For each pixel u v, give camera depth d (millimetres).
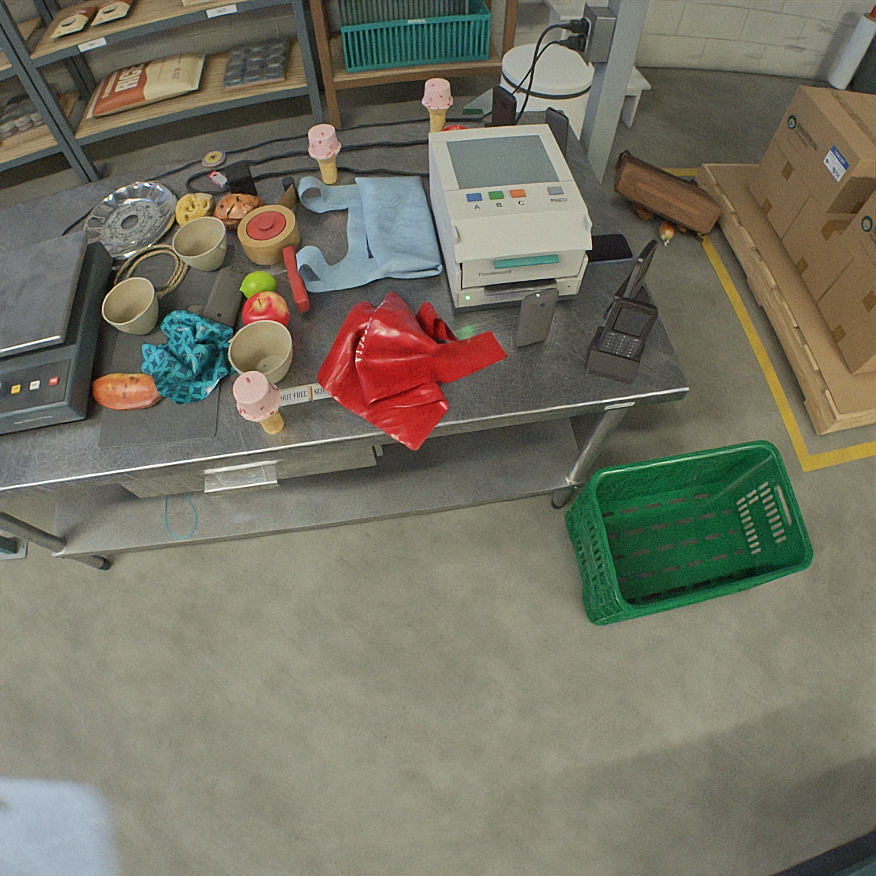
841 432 1688
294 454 849
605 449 1679
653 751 1308
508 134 874
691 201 1825
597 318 918
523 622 1470
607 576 1290
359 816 1257
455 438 1429
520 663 1424
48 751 1294
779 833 1181
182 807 1252
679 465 1369
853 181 1481
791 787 1233
